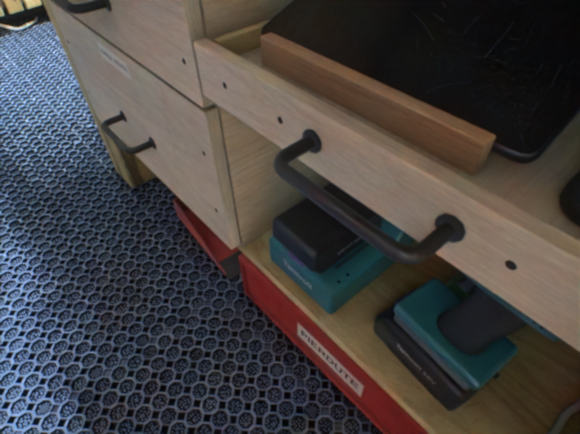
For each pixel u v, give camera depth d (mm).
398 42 288
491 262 209
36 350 666
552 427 388
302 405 593
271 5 371
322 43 311
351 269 473
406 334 414
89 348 661
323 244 424
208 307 712
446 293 415
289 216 453
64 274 768
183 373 629
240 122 426
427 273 522
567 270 178
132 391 611
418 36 286
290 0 383
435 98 255
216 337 670
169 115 468
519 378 426
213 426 575
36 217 878
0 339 681
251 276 656
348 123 248
